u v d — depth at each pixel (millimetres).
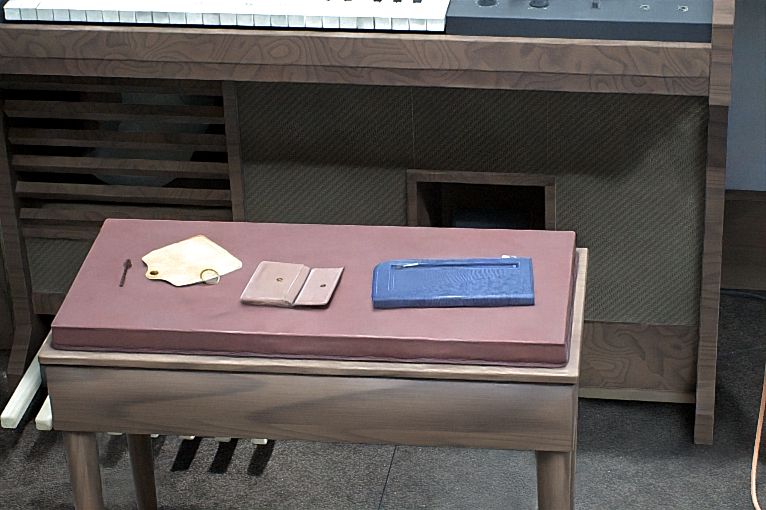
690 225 2956
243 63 2693
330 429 2437
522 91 2895
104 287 2506
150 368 2430
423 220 3076
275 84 2955
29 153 3167
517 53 2616
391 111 2946
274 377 2410
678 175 2919
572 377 2349
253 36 2667
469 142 2949
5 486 3010
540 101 2898
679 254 2983
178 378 2429
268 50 2674
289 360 2402
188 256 2548
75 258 3165
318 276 2490
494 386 2375
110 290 2498
